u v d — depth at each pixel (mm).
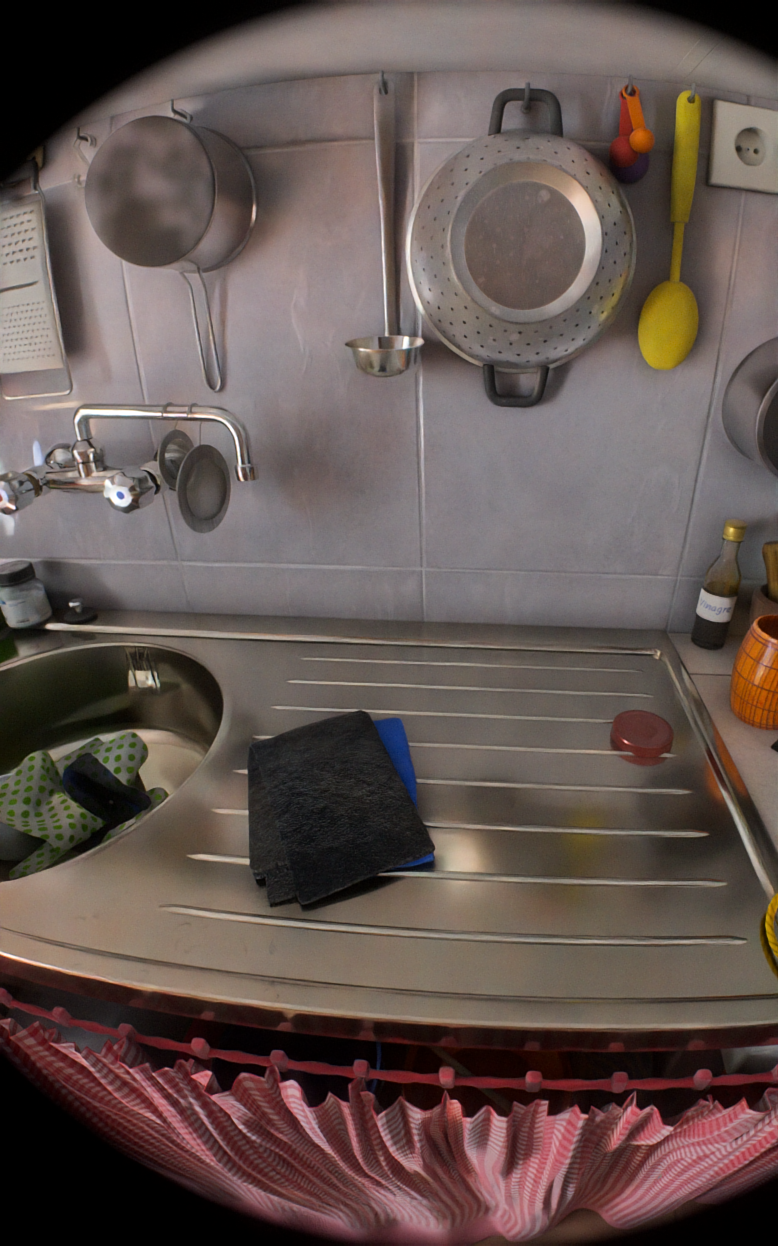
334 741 517
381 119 474
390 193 511
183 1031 713
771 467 545
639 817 466
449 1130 362
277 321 581
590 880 409
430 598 736
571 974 347
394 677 645
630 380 595
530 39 388
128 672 723
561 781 503
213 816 457
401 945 364
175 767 714
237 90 469
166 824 447
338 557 714
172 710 743
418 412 623
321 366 603
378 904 391
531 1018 315
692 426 615
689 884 405
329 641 713
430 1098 855
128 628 724
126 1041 326
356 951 359
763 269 532
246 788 487
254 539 707
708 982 339
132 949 348
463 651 697
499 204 429
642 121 449
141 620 739
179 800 471
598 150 490
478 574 716
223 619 745
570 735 559
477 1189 535
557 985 341
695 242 525
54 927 355
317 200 523
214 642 707
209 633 720
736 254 527
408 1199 500
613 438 626
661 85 456
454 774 509
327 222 533
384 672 653
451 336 534
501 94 453
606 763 524
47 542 722
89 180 435
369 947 362
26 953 326
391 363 528
